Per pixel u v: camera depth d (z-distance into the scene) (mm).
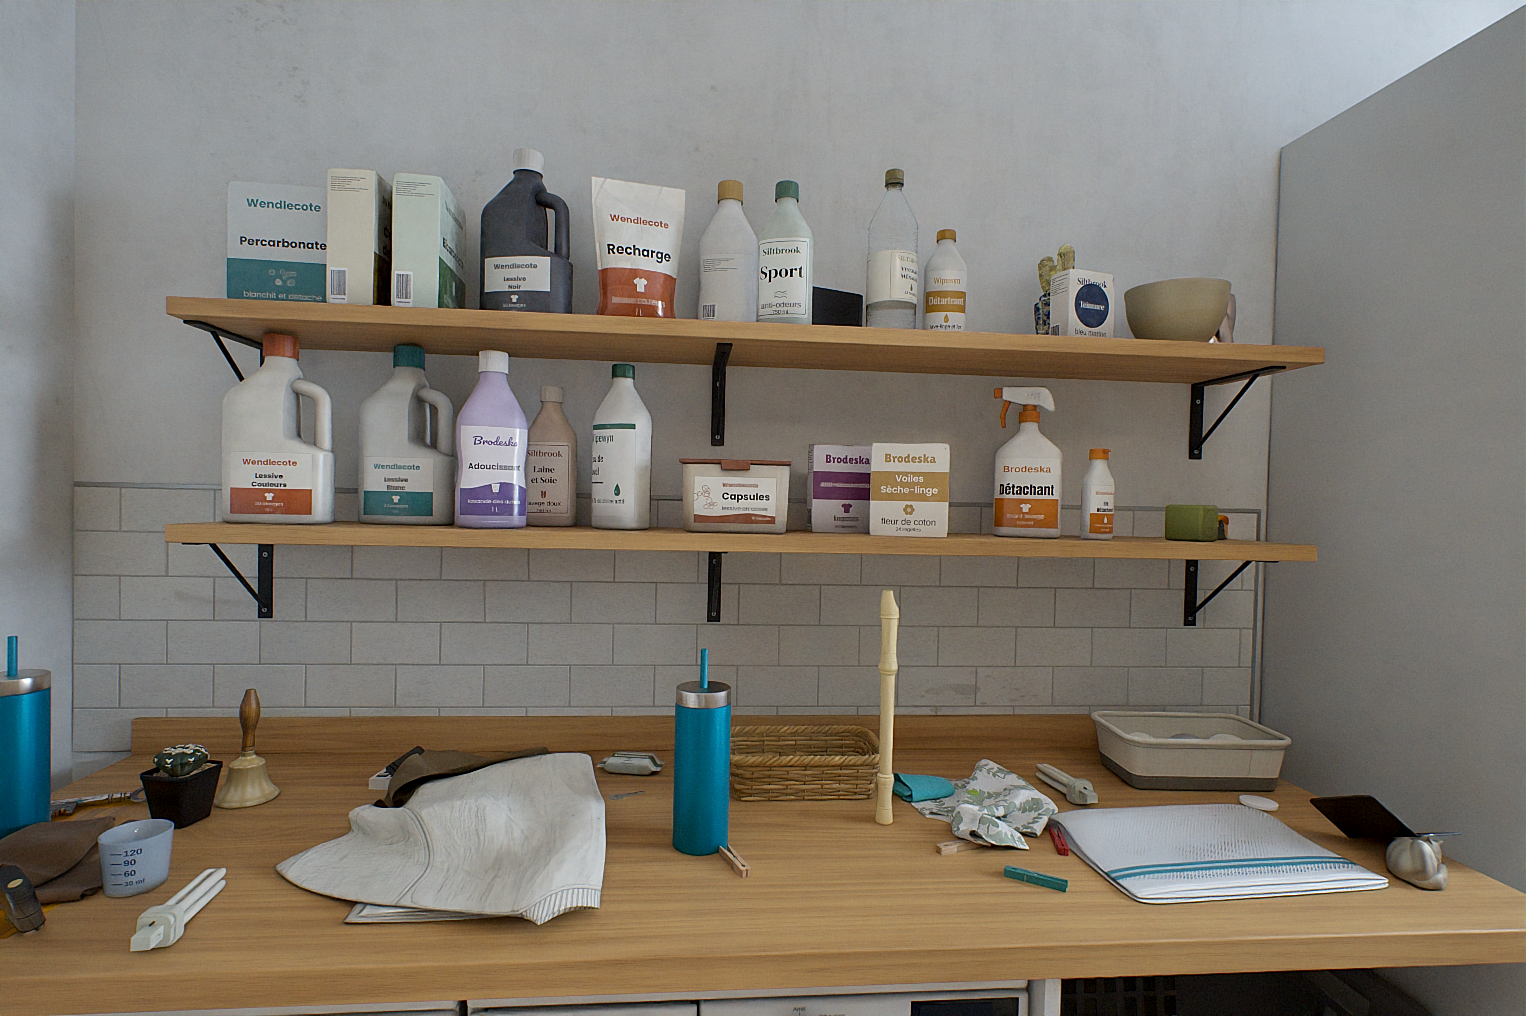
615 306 1236
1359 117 1321
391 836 971
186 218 1321
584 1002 805
